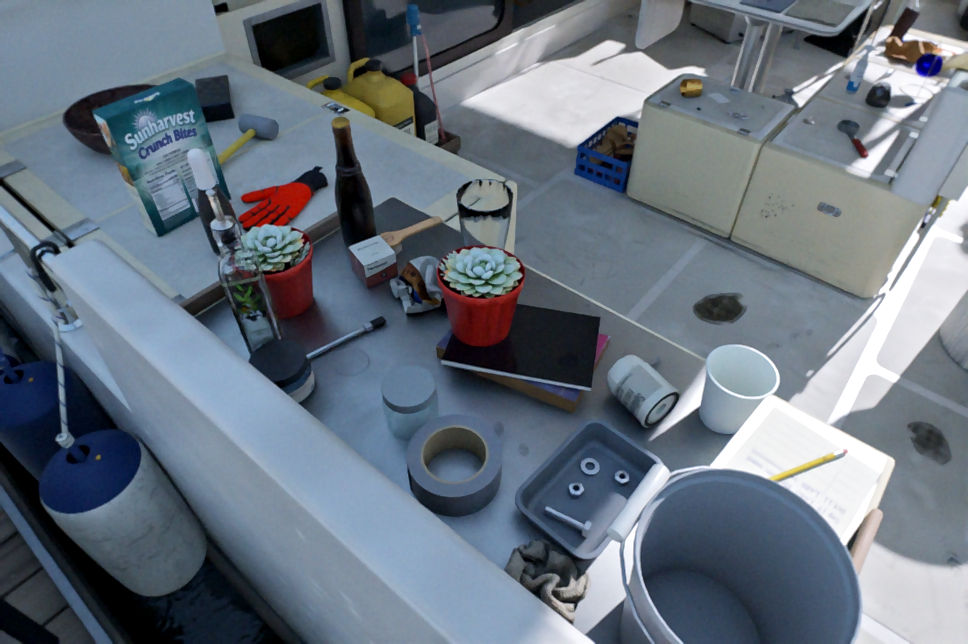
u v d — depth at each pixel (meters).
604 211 2.641
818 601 0.543
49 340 1.506
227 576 2.299
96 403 1.581
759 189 2.288
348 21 2.550
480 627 0.462
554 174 2.840
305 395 0.847
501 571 0.498
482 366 0.858
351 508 0.529
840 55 3.861
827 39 3.929
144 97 1.274
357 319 0.968
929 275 2.375
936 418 1.895
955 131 1.786
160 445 1.098
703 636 0.638
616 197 2.719
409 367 0.802
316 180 1.555
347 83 2.546
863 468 0.778
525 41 3.521
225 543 1.393
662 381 0.806
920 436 1.846
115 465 1.212
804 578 0.565
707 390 0.795
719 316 2.201
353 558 0.523
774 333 2.145
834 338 2.132
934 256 2.458
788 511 0.563
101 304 0.704
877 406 1.926
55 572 1.479
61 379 1.092
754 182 2.286
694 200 2.495
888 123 2.302
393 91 2.483
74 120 1.692
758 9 2.377
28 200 1.535
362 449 0.802
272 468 0.561
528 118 3.214
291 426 0.587
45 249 0.970
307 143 1.730
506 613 0.469
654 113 2.395
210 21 2.122
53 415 1.419
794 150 2.153
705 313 2.211
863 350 2.093
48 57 1.795
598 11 3.978
